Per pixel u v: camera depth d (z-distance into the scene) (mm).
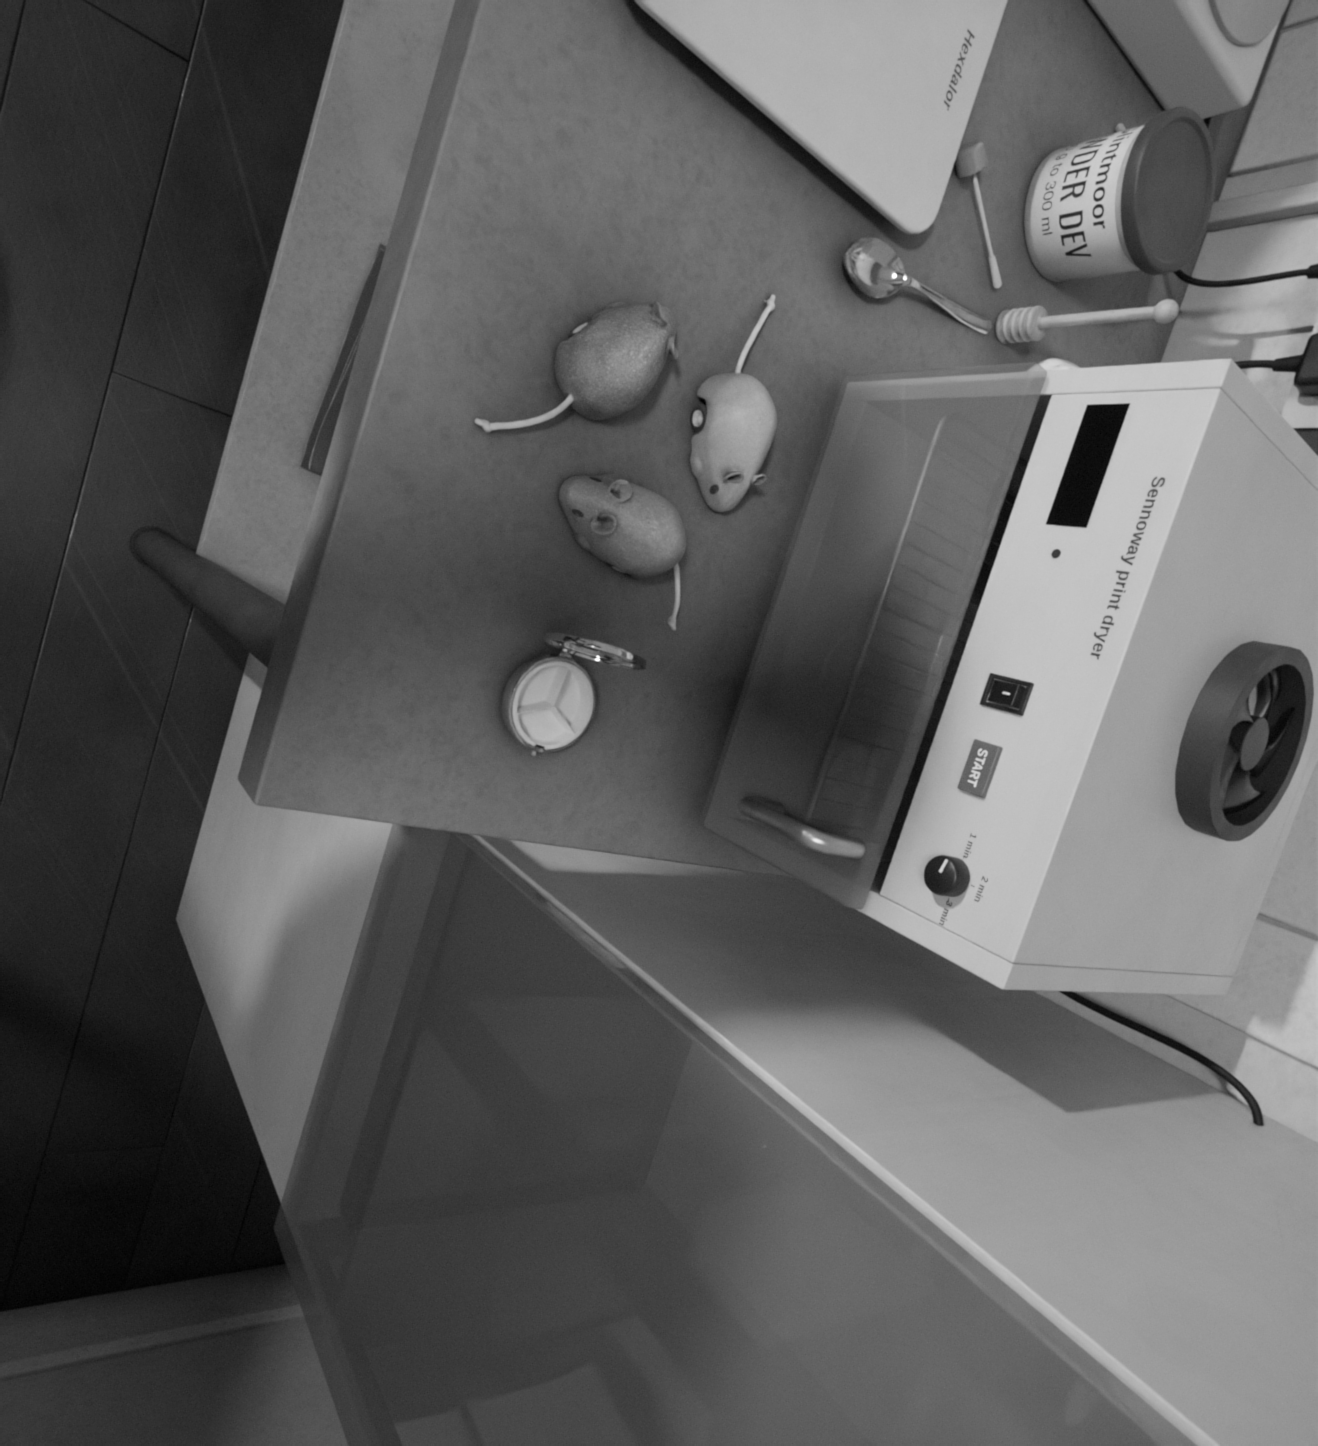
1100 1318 287
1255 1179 445
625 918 545
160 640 1129
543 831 486
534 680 459
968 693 426
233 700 1194
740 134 449
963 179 538
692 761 532
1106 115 594
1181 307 696
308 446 887
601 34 399
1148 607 374
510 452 424
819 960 585
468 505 419
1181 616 391
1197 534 381
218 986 1018
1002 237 568
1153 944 458
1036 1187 363
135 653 1117
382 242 883
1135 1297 306
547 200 404
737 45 417
